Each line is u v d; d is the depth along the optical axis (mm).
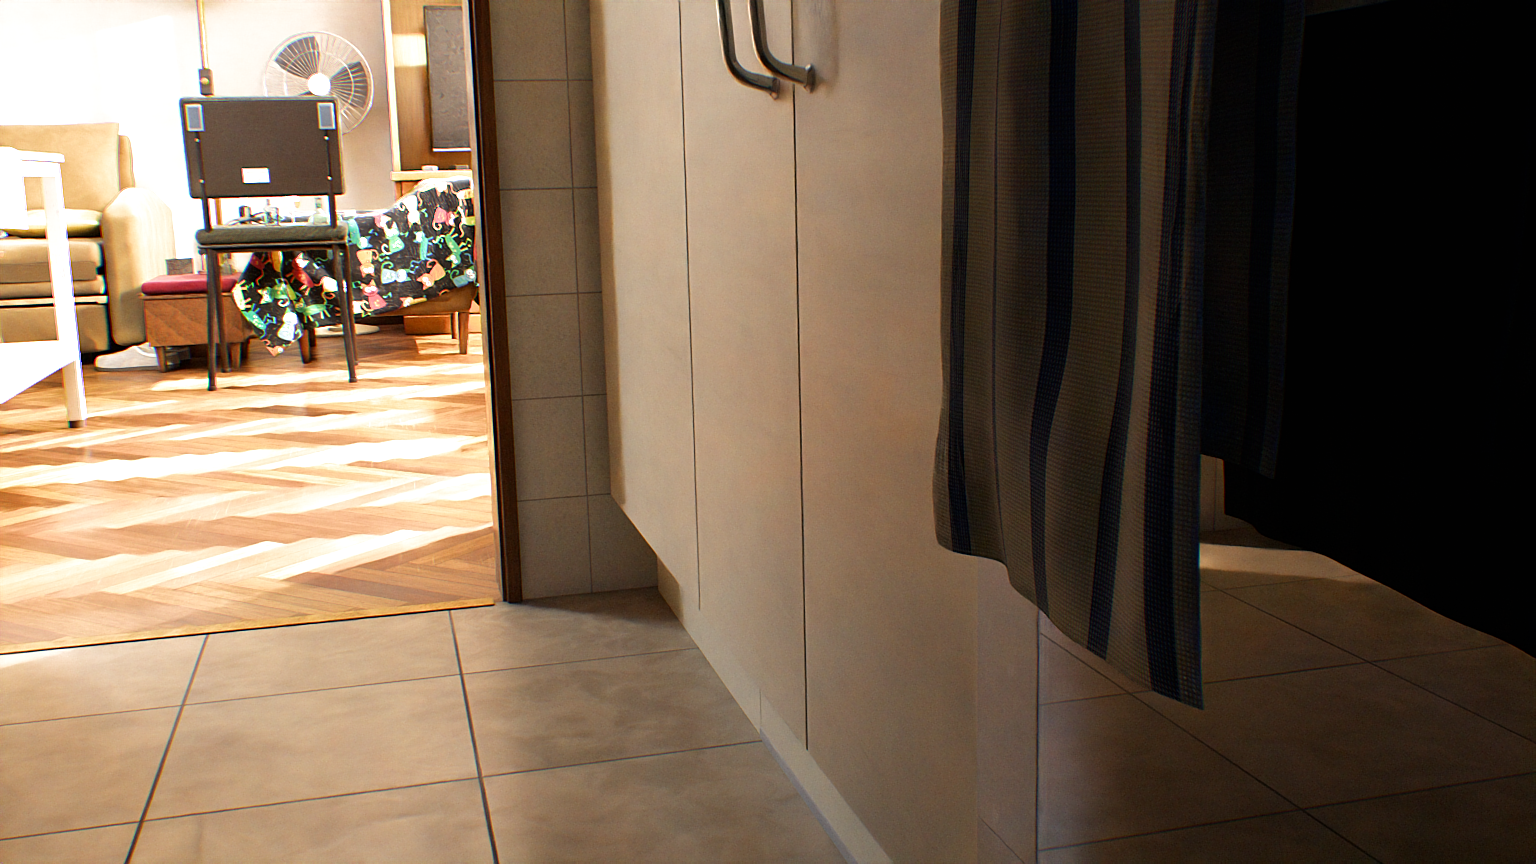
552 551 2132
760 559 1276
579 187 2056
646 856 1323
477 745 1591
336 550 2443
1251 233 413
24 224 3204
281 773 1528
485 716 1676
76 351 3719
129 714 1709
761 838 1353
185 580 2280
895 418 912
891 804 973
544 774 1510
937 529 587
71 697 1770
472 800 1451
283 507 2774
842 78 967
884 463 939
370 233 4869
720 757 1542
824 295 1039
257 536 2552
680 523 1621
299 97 4271
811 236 1060
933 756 888
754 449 1270
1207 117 387
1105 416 461
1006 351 505
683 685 1761
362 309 4901
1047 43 472
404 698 1740
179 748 1602
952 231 554
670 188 1545
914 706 915
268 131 4270
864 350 962
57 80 5709
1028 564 508
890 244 899
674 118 1500
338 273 4428
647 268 1709
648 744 1582
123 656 1920
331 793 1475
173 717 1696
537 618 2041
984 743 730
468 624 2022
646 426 1790
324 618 2055
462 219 4943
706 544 1494
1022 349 498
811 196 1053
